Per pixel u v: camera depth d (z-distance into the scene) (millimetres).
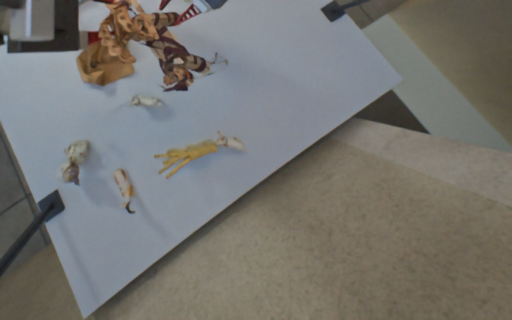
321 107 736
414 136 597
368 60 767
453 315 328
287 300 435
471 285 343
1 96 740
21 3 186
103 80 742
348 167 617
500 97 1337
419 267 383
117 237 662
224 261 574
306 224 540
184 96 741
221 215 717
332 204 549
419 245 405
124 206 620
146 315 571
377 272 403
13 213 1340
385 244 430
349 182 576
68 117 727
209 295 523
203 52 771
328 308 396
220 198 682
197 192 685
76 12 289
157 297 595
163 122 724
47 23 197
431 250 393
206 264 595
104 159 702
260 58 767
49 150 707
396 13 1542
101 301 633
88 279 642
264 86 748
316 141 779
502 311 314
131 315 595
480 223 393
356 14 1590
